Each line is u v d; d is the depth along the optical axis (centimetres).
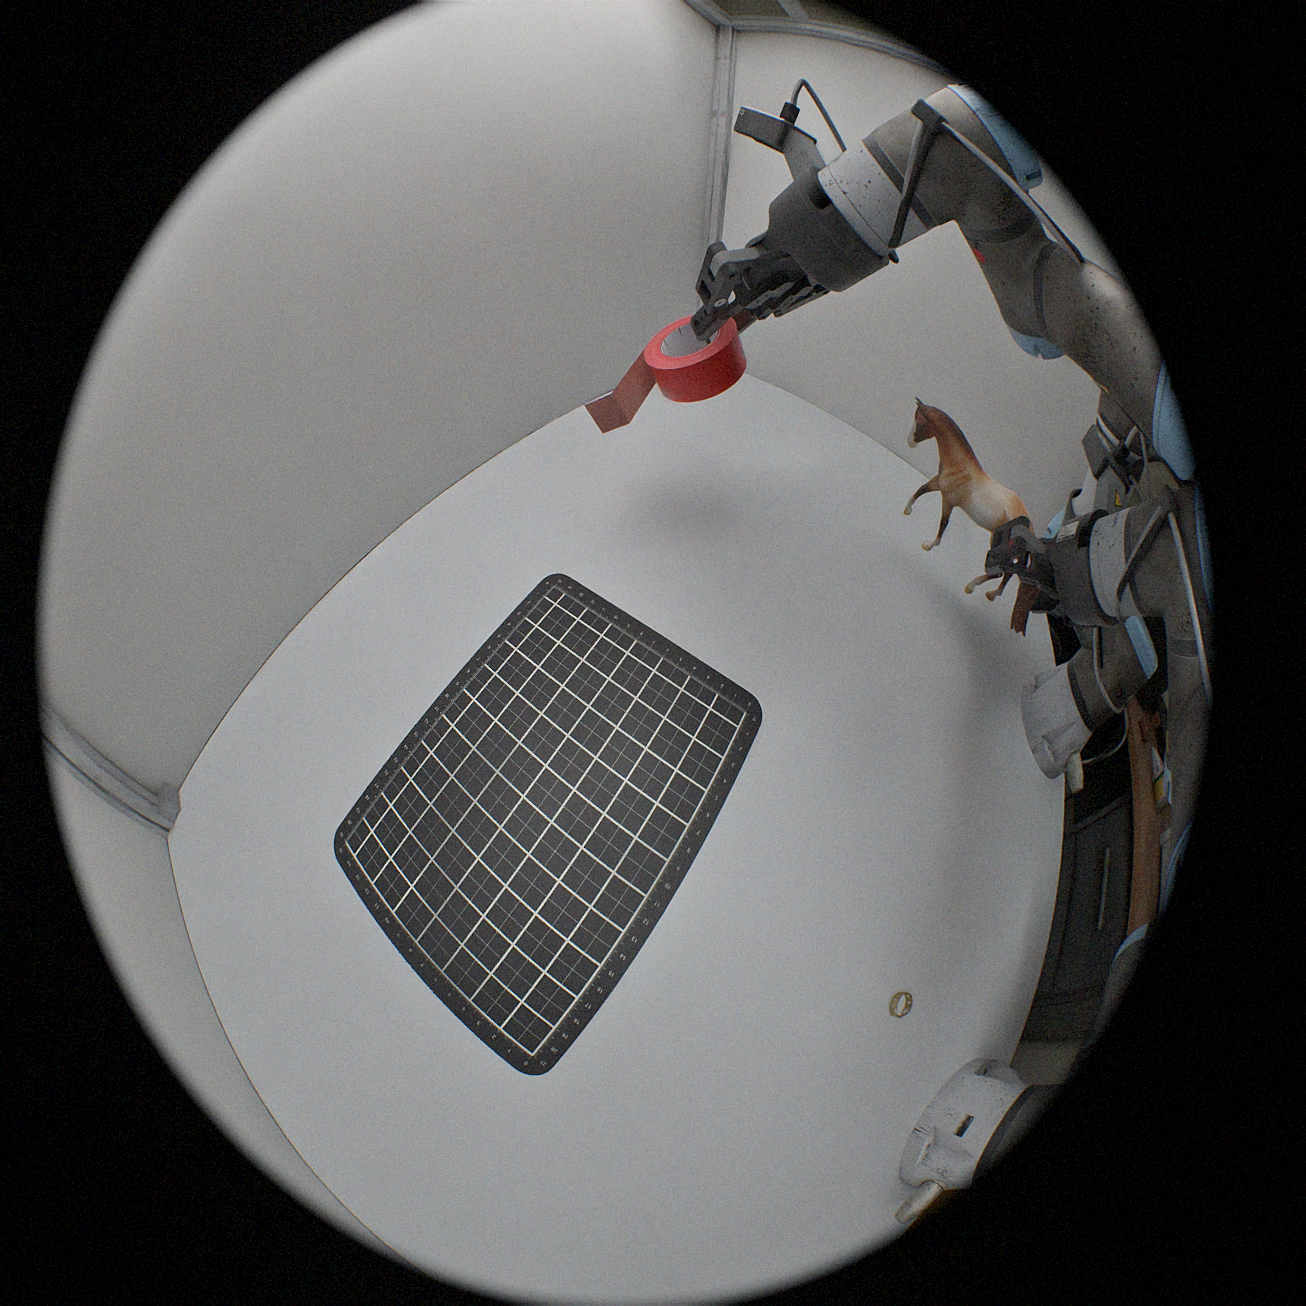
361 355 23.7
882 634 31.9
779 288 17.8
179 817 16.1
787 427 53.6
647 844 22.4
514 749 25.4
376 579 33.9
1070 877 26.5
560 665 29.1
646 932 19.3
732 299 57.3
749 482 43.4
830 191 9.7
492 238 26.0
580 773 24.8
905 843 21.3
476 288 29.0
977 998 12.1
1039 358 21.0
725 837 22.7
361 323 21.6
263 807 20.2
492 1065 13.7
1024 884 16.3
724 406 55.6
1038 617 35.3
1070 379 17.2
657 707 27.5
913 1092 9.1
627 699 27.8
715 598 33.3
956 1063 9.0
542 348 41.4
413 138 11.4
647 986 17.6
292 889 17.3
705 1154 10.1
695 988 17.4
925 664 30.1
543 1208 6.6
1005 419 33.0
